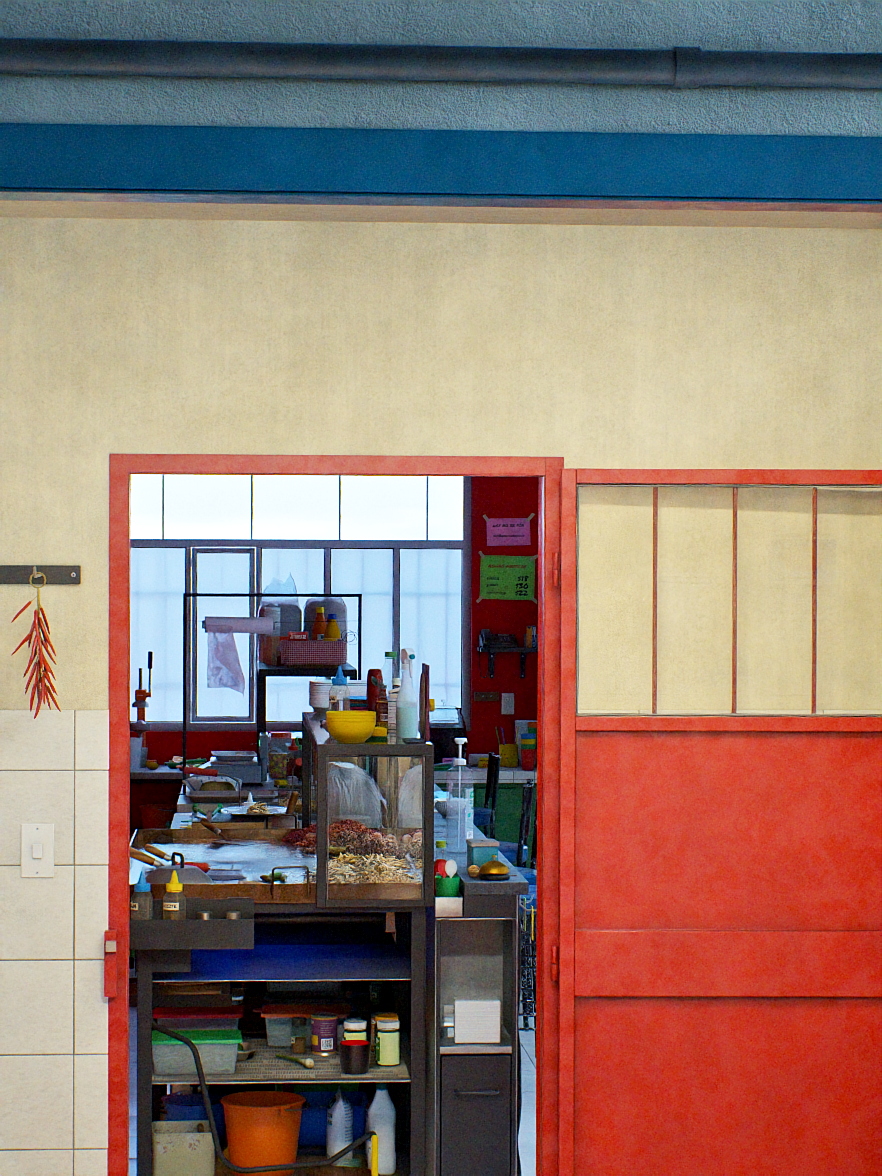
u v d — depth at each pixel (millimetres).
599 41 1738
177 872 7284
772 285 5945
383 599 14923
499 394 5901
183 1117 8091
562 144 1734
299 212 1823
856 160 1748
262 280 5862
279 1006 7910
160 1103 8778
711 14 1743
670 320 5928
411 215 1837
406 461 5884
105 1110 5842
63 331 5830
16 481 5824
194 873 7300
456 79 1715
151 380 5845
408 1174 7746
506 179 1731
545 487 5914
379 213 1827
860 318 5959
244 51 1696
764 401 5944
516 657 14900
